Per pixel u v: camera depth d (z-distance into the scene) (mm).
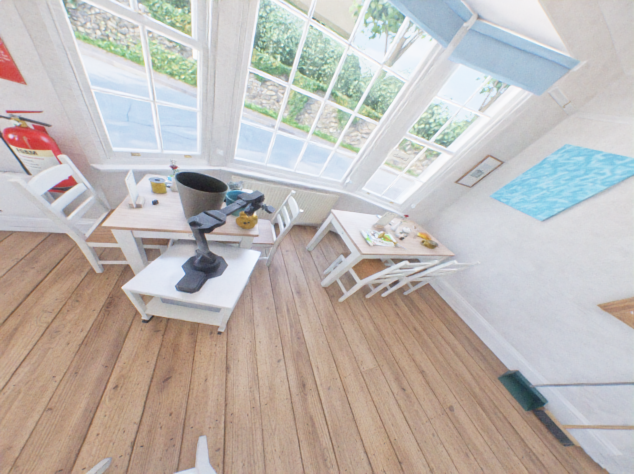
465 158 1797
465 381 1549
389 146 1901
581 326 1486
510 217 1909
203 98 1259
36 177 827
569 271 1562
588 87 1450
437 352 1689
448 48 1361
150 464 782
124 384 936
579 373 1473
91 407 849
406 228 1973
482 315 2027
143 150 1275
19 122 837
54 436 763
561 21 1062
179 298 849
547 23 1069
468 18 1203
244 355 1197
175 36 972
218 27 1031
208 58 1116
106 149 1136
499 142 1714
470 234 2195
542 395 1592
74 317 1078
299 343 1365
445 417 1285
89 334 1042
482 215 2114
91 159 1113
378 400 1237
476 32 1273
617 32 1170
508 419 1413
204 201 930
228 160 1694
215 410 965
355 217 1857
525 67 1313
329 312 1659
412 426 1183
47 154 936
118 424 836
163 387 971
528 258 1772
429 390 1396
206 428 907
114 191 1325
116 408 869
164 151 1364
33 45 742
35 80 815
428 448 1120
